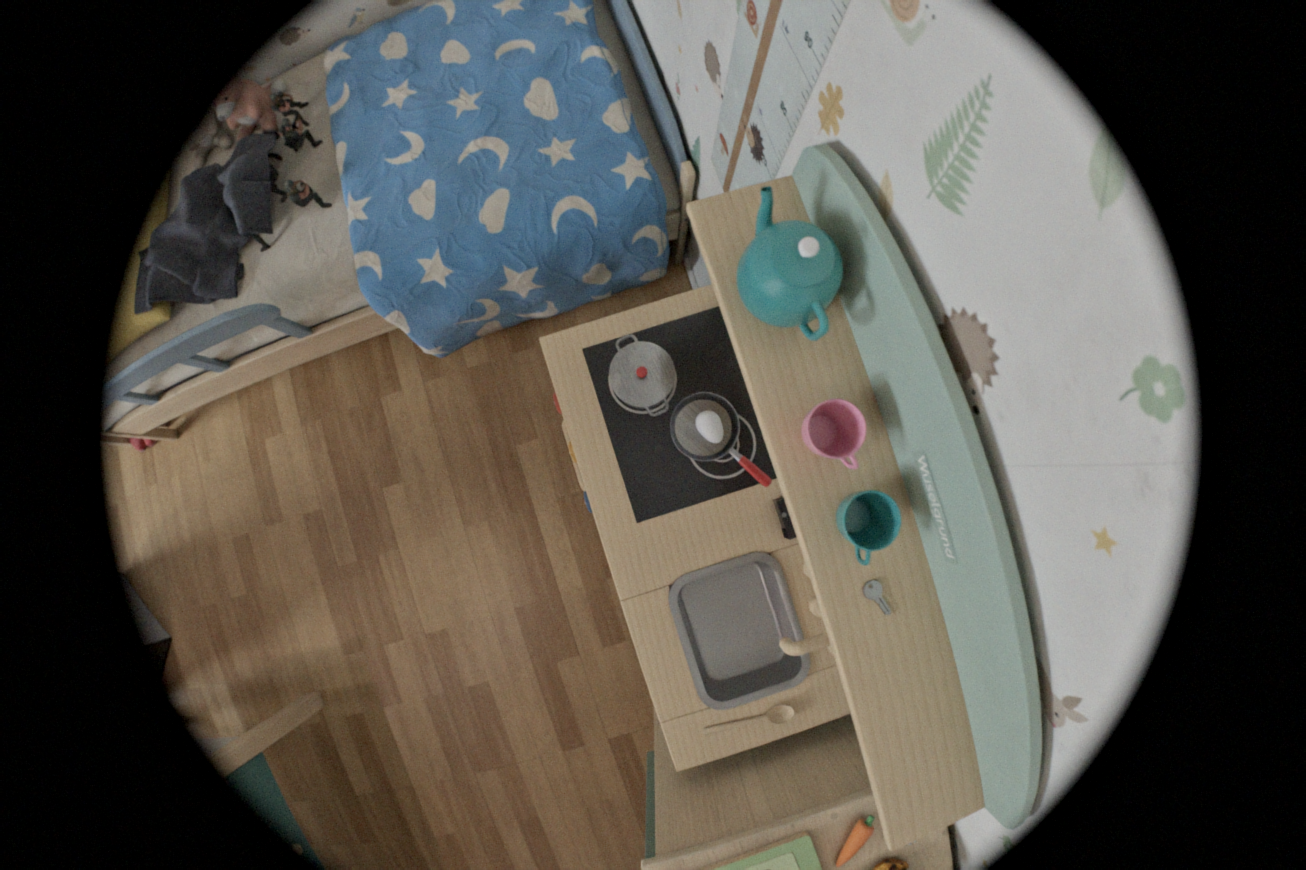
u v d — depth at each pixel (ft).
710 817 2.171
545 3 3.212
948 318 1.221
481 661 4.106
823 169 1.401
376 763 4.035
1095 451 0.872
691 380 2.539
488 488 4.209
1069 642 1.060
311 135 3.207
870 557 1.406
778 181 1.618
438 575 4.157
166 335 3.212
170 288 3.036
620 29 3.320
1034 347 0.963
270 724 3.367
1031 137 0.779
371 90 3.179
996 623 1.220
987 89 0.829
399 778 4.026
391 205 3.076
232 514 4.192
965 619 1.378
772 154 1.910
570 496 4.203
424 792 4.018
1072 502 0.968
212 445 4.237
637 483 2.502
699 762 2.412
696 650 2.565
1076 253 0.782
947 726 1.491
